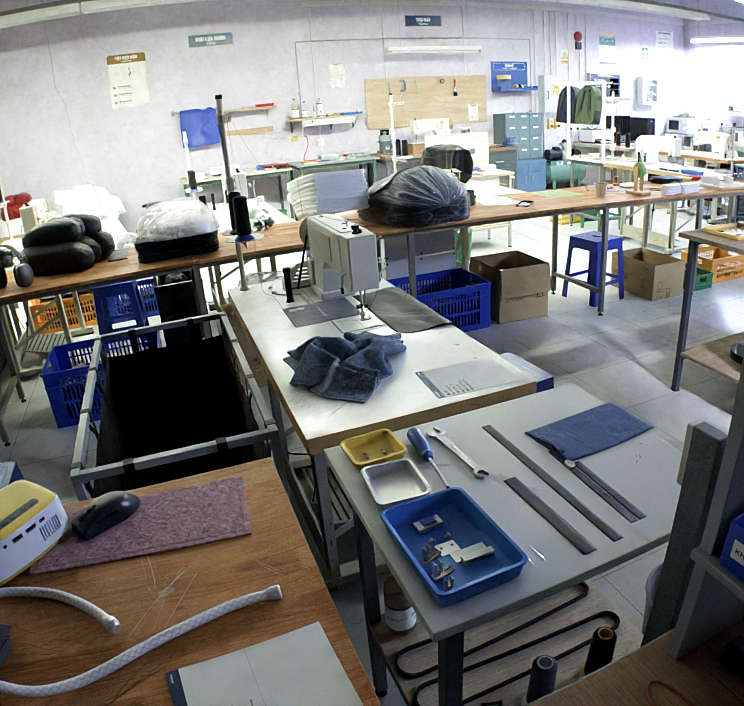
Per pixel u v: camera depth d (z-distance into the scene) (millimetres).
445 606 771
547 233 6077
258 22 6212
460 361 1500
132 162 6265
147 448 2105
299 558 878
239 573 852
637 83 8260
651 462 1033
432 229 3147
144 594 813
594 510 928
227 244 3002
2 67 5383
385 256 3757
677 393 2766
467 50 6777
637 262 4045
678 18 8147
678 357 2721
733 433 488
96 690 651
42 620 758
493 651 1195
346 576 1778
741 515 505
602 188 3655
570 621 1248
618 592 1669
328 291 2023
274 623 760
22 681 653
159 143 6302
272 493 1037
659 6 6192
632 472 1011
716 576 516
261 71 6424
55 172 5987
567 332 3576
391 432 1158
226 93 6374
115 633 734
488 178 5280
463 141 5518
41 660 689
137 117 6116
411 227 3040
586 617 1253
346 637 732
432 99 7229
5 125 5609
